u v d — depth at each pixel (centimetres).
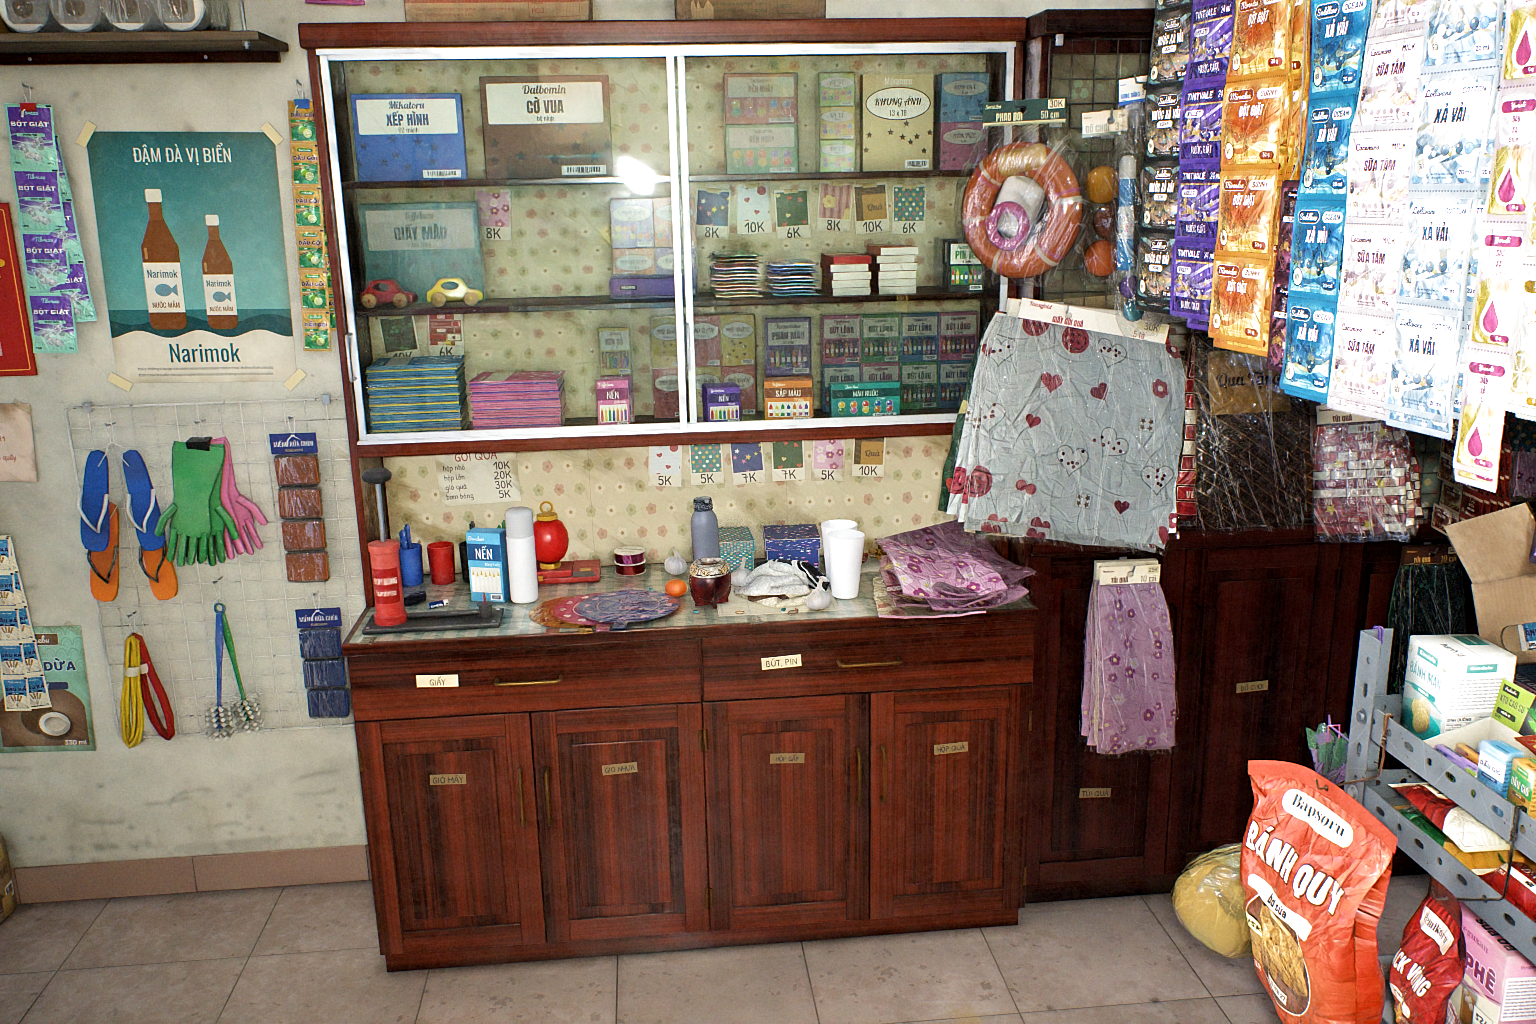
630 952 308.4
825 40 274.0
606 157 292.9
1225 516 284.4
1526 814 123.7
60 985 301.0
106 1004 293.5
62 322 296.8
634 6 295.4
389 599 281.3
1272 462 283.3
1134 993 289.9
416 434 291.6
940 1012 284.7
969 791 300.2
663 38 270.6
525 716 284.1
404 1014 287.8
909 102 298.7
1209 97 146.0
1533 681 146.7
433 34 265.9
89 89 288.4
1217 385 281.3
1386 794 156.0
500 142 290.6
